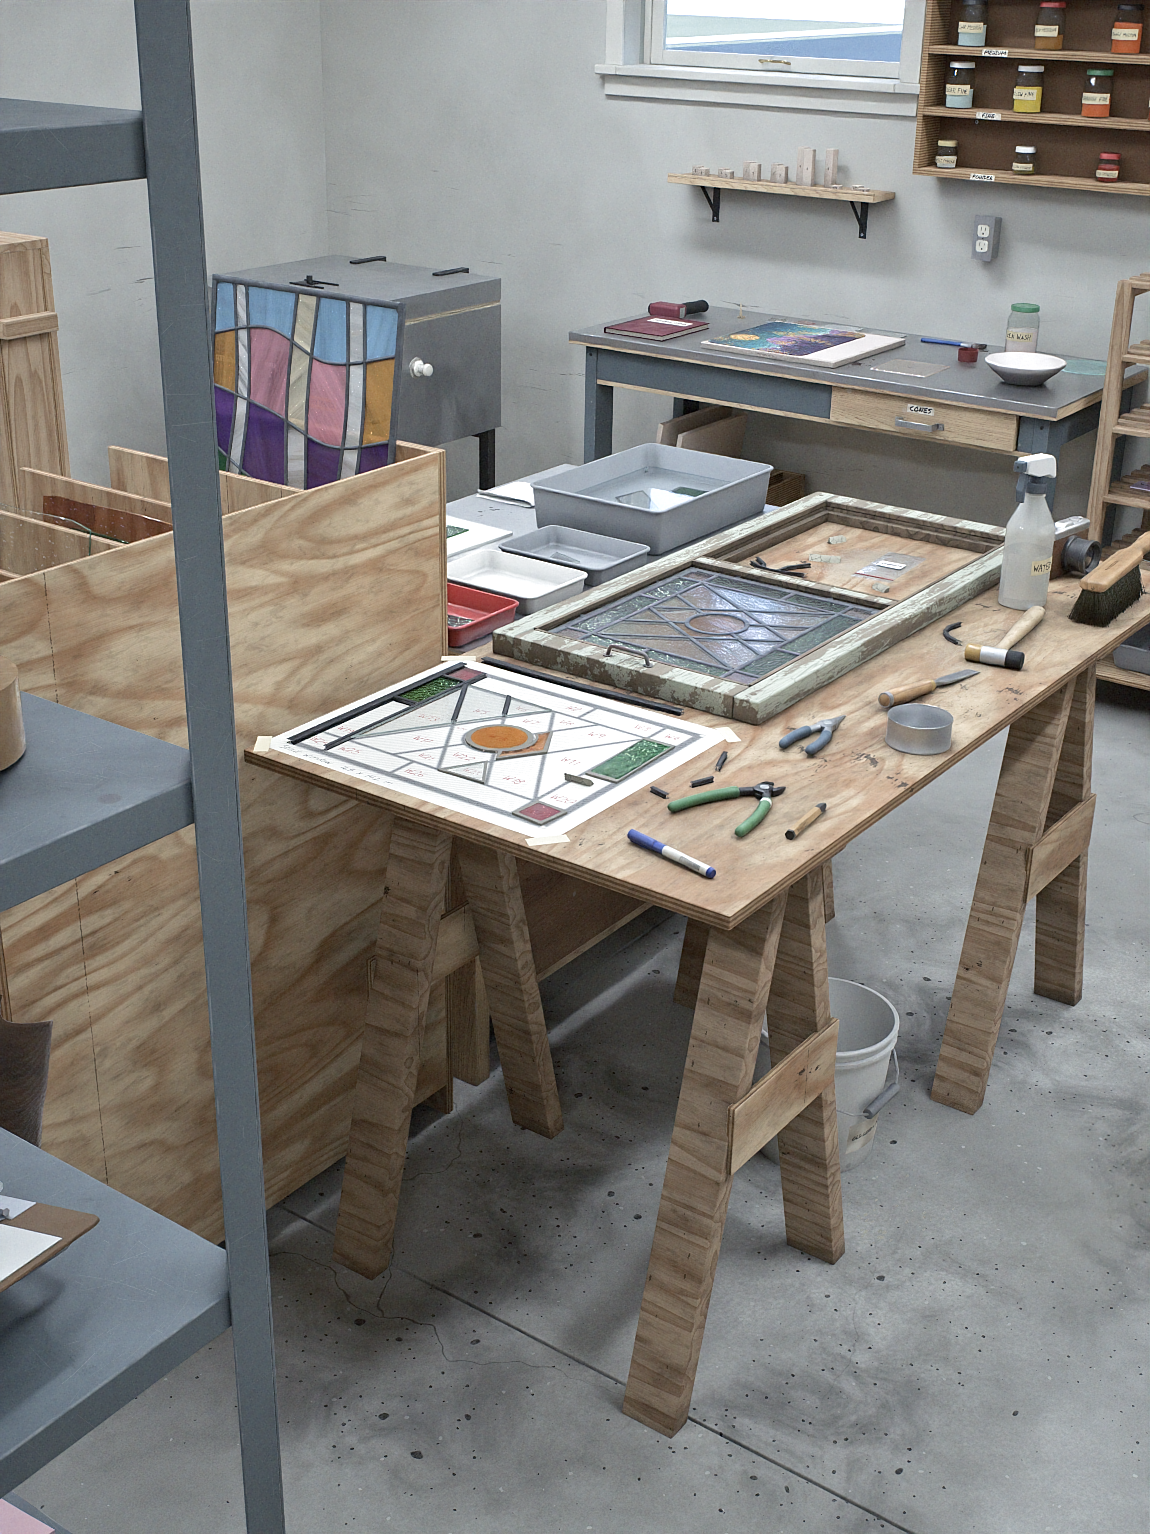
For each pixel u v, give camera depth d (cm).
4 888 100.5
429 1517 230.5
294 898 262.7
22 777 109.9
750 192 534.0
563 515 335.0
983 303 503.6
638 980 350.3
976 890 307.3
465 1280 271.3
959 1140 305.0
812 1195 269.1
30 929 223.8
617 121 552.3
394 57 592.8
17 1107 227.9
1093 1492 236.0
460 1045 315.7
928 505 532.8
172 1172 256.3
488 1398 249.5
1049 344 496.4
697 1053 235.2
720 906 204.5
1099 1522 231.5
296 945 265.7
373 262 569.7
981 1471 239.0
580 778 233.1
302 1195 288.9
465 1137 303.6
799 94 514.0
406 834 259.1
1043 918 336.5
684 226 550.4
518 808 226.6
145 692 229.3
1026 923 373.1
